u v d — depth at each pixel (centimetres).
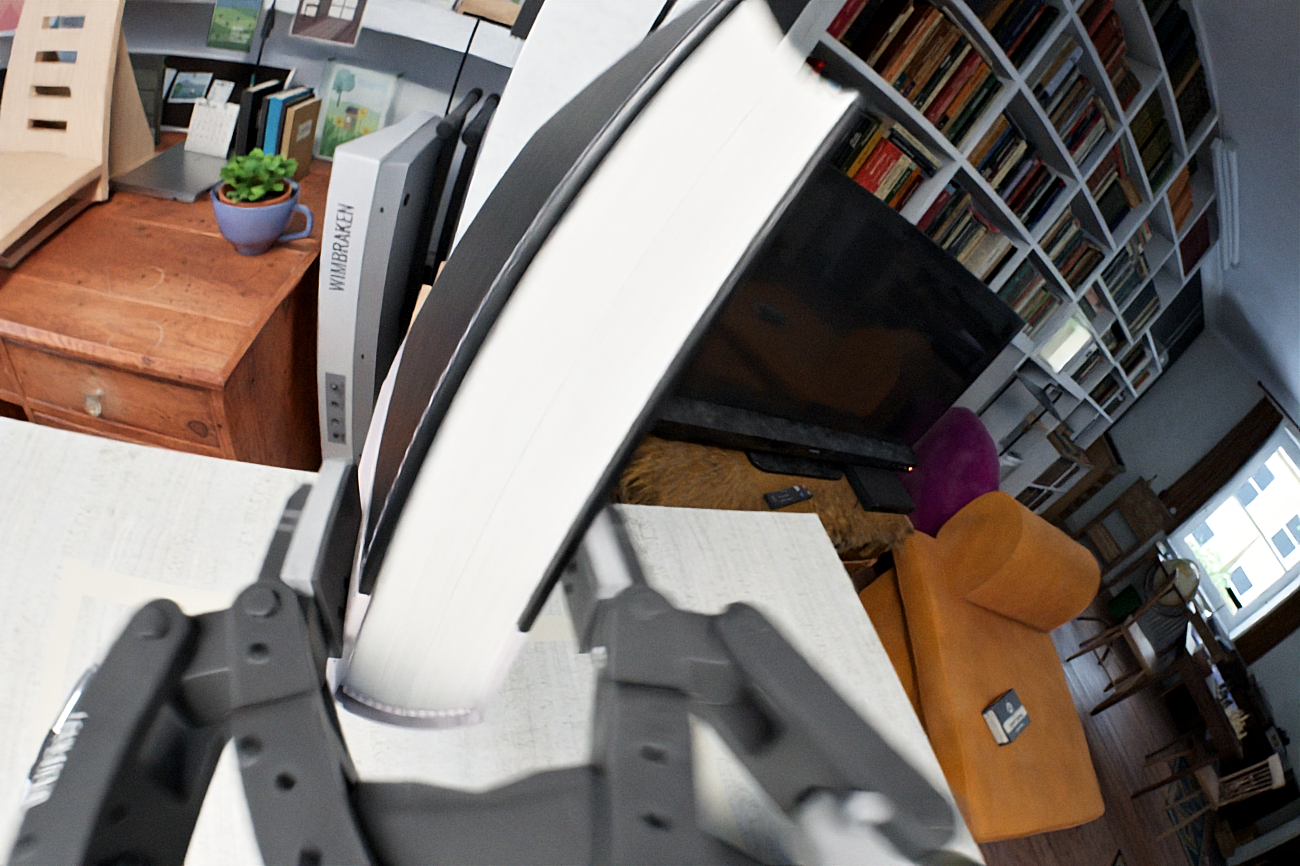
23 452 12.8
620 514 10.9
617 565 8.8
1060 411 281.2
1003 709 106.2
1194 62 97.2
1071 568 134.0
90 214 27.3
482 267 8.6
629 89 6.7
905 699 55.6
